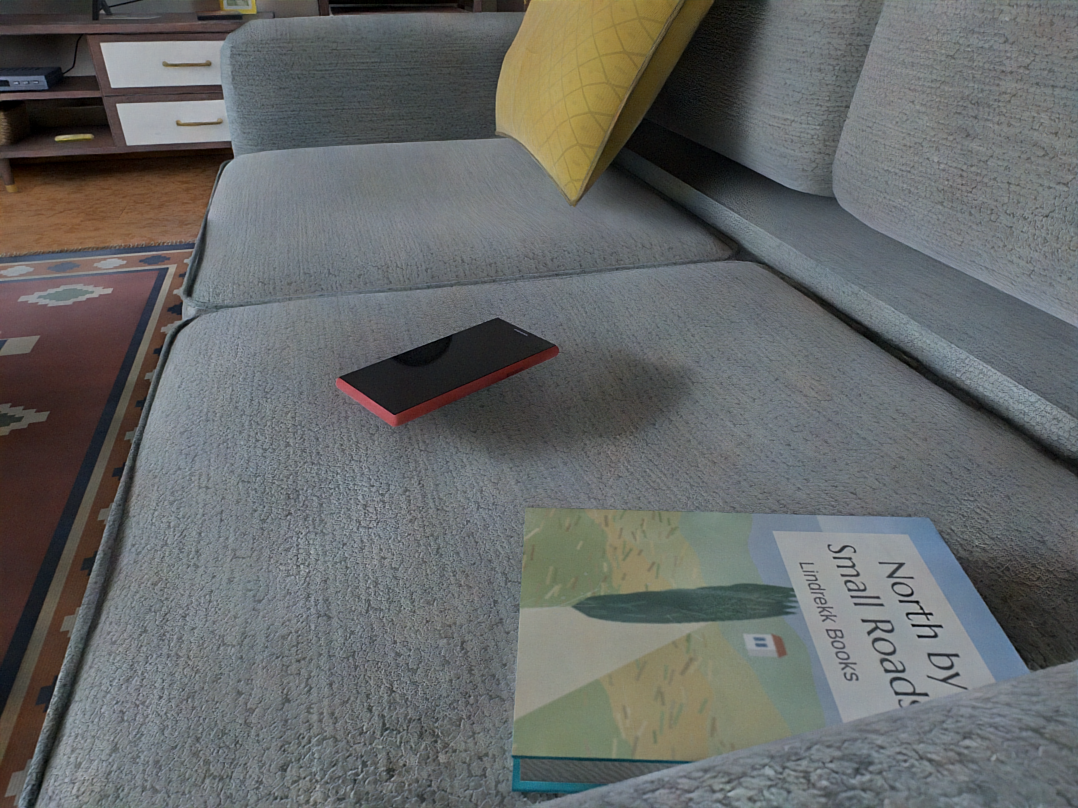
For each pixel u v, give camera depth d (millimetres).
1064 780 106
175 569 390
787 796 110
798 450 486
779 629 308
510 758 283
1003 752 114
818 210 870
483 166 1088
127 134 2419
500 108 1037
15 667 849
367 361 563
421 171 1061
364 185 984
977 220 577
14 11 2570
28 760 752
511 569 370
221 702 307
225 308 696
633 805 115
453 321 636
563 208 921
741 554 346
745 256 856
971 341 585
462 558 377
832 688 283
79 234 2126
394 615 343
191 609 360
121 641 347
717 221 909
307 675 316
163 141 2457
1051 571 373
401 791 273
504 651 324
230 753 287
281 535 403
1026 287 559
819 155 790
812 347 604
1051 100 521
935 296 656
